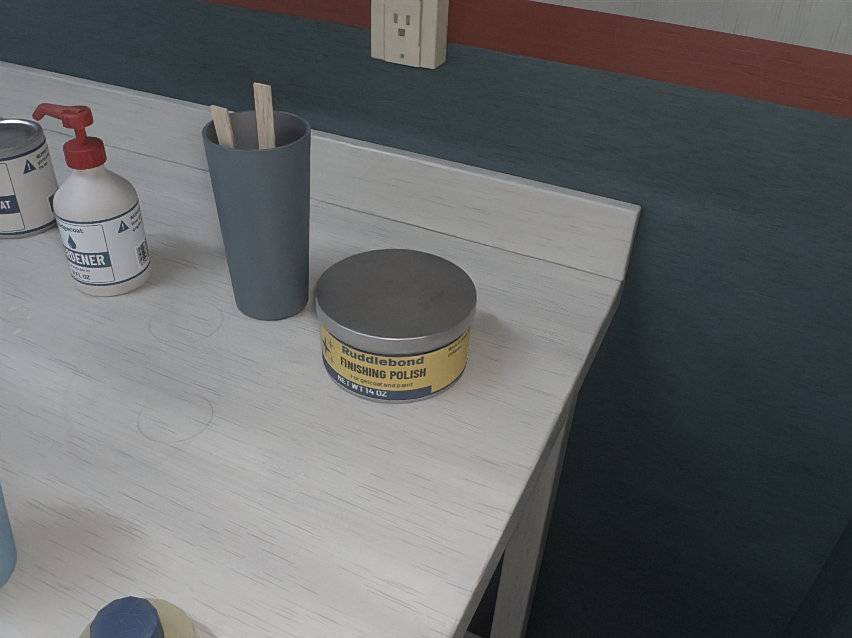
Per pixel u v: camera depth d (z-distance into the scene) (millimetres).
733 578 943
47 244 784
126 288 714
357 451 566
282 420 589
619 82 682
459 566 488
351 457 561
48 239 792
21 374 619
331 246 802
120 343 657
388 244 810
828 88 611
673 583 993
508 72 722
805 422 783
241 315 697
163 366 635
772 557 898
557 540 1046
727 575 945
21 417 579
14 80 996
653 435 878
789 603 925
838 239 671
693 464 875
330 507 523
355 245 805
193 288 729
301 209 641
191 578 472
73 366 630
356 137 836
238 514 514
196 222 832
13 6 953
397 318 586
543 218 767
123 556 483
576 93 705
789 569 896
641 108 686
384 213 850
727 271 733
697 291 758
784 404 783
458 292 619
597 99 699
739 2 606
